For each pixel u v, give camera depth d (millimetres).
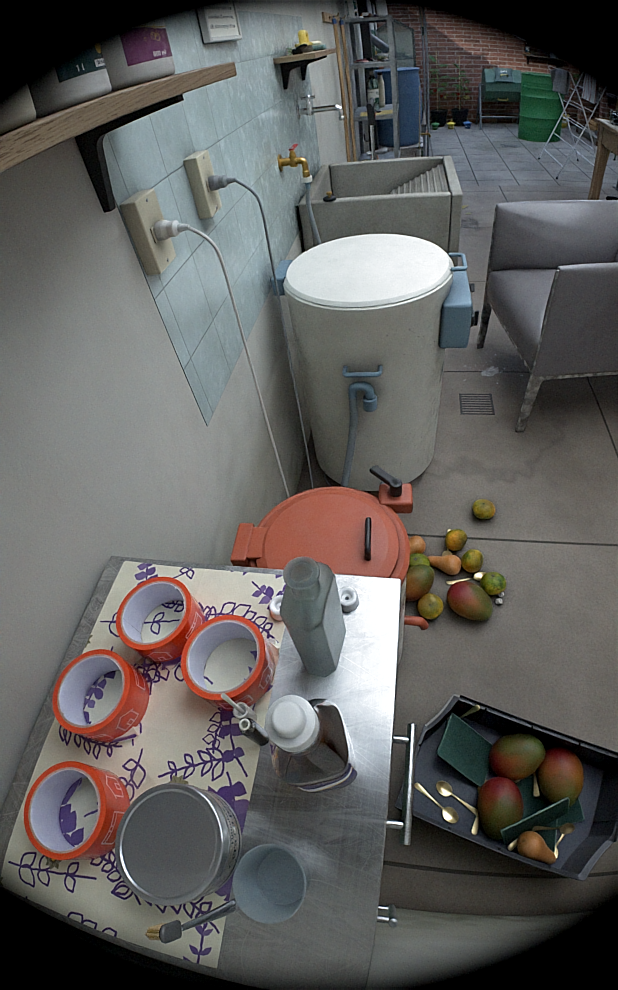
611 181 3900
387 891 952
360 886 357
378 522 923
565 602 1355
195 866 334
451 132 5820
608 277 1293
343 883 361
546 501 1607
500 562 1478
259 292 1254
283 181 1418
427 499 1687
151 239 661
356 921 339
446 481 1730
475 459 1783
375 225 1576
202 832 351
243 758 442
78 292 556
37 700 511
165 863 337
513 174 4188
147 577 601
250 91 1067
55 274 512
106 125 490
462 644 1322
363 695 469
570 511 1565
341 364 1256
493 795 983
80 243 548
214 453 1010
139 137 638
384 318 1120
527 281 1736
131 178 635
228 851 352
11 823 415
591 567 1416
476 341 2304
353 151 2821
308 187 1412
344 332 1169
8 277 444
